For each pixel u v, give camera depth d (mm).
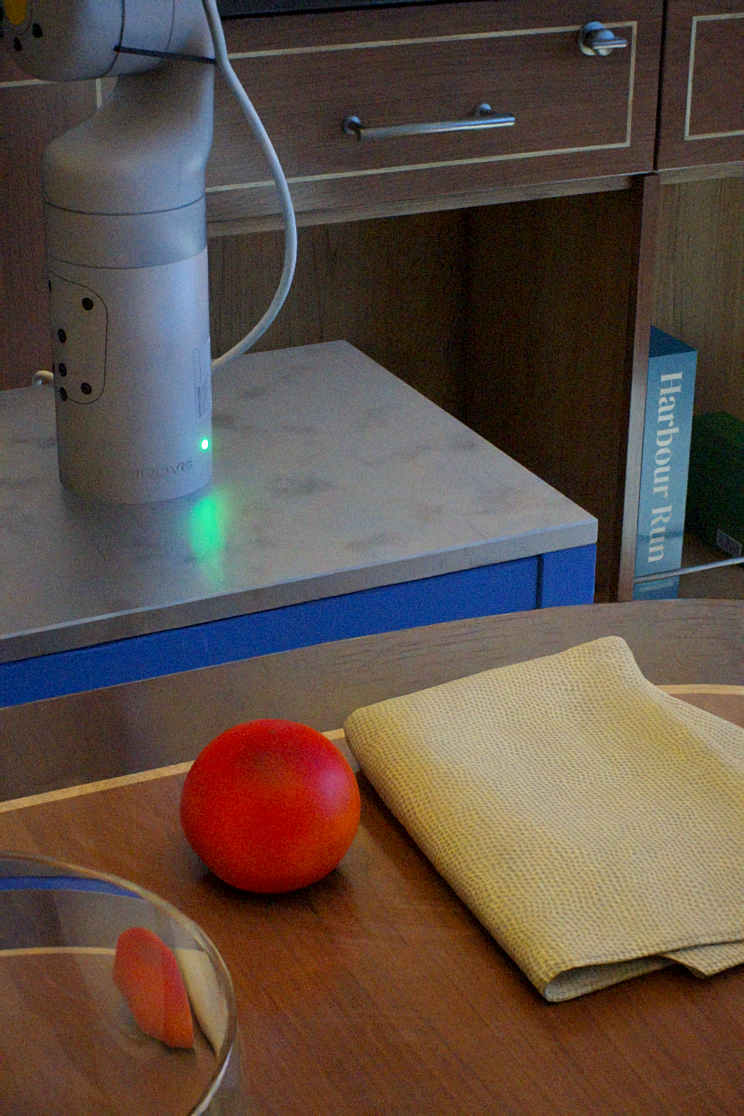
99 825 677
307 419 1296
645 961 605
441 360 2303
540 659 731
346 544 1123
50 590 1069
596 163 1866
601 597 2117
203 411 1178
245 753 625
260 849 619
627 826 644
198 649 1077
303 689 763
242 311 2174
